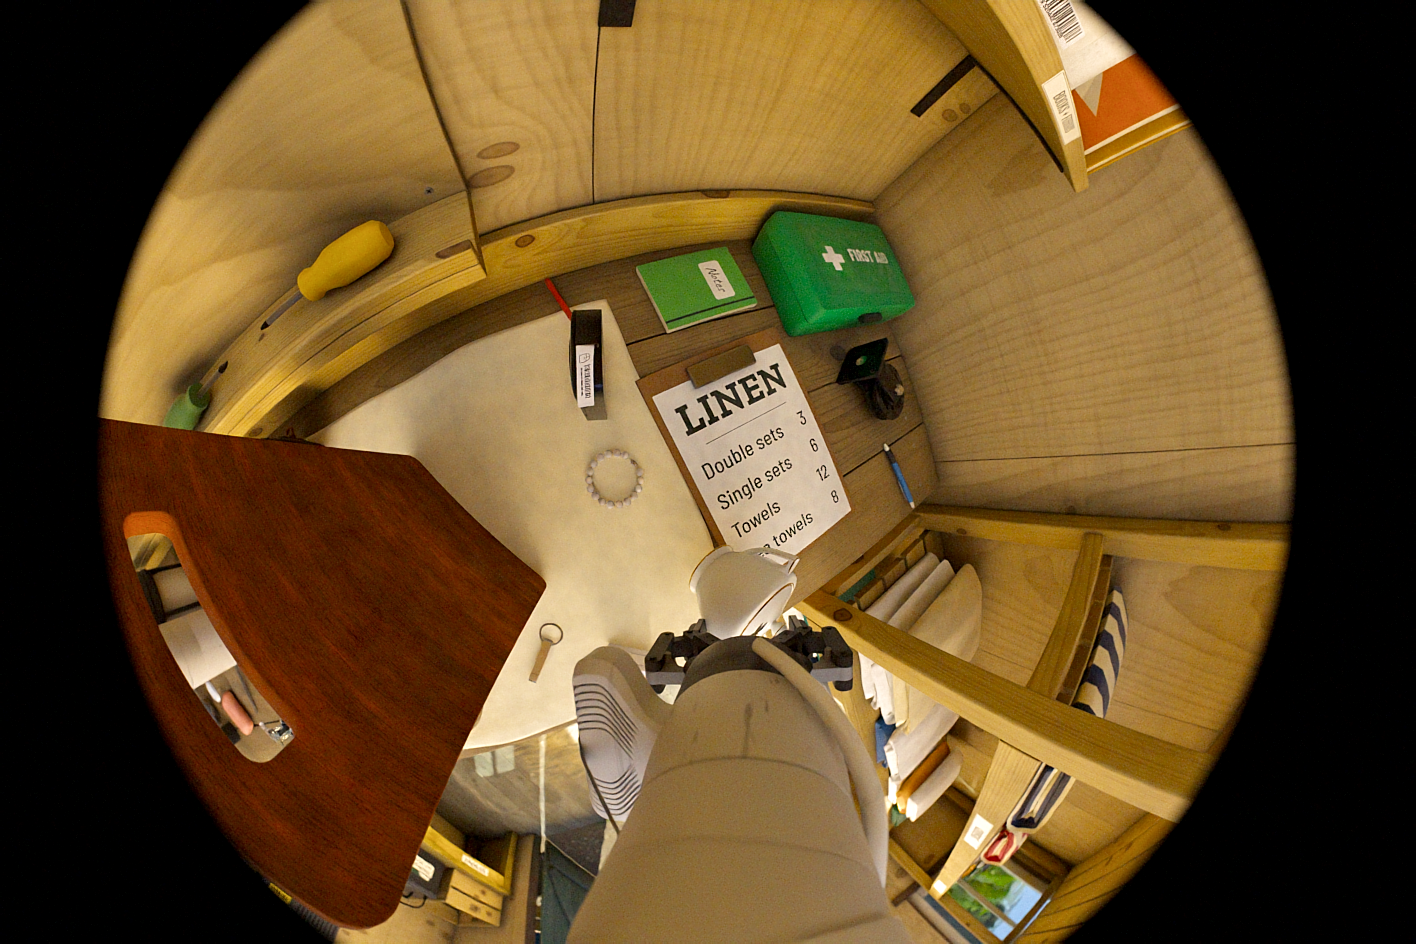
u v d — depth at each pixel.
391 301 0.134
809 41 0.103
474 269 0.159
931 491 0.503
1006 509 0.385
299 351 0.101
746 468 0.377
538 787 0.978
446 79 0.064
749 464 0.378
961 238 0.289
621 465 0.336
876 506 0.451
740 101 0.168
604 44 0.088
